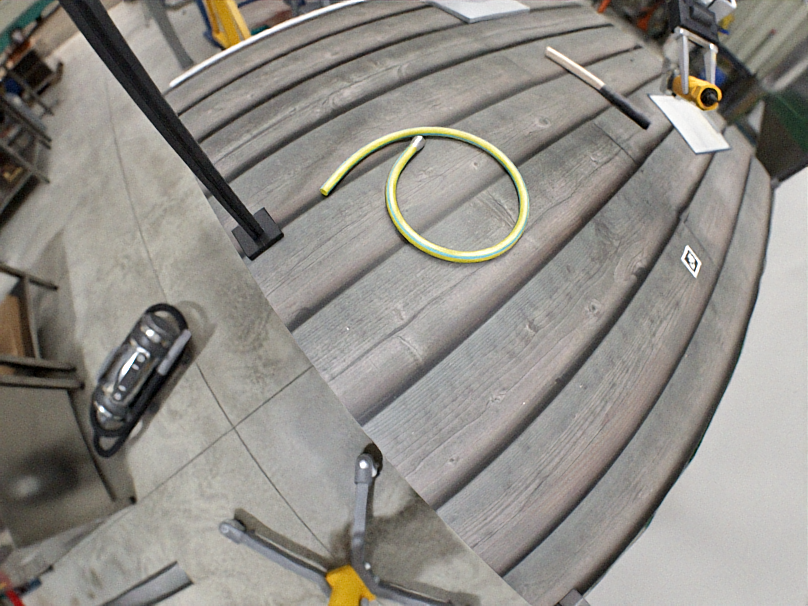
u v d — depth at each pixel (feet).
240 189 1.323
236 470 3.219
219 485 3.146
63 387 2.879
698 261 1.342
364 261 1.241
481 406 1.105
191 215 4.130
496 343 1.172
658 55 6.809
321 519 3.121
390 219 1.298
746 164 1.723
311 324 1.164
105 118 4.899
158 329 2.923
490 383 1.129
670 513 0.902
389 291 1.211
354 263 1.237
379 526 3.130
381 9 1.877
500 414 1.099
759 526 0.485
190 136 0.642
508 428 1.085
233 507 3.081
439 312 1.196
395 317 1.185
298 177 1.347
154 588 2.572
